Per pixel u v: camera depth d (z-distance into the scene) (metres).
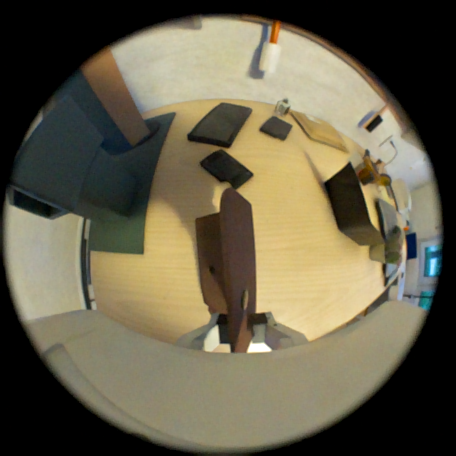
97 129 0.070
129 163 0.205
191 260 0.184
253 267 0.090
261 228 0.193
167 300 0.173
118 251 0.175
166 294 0.174
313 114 0.261
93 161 0.086
